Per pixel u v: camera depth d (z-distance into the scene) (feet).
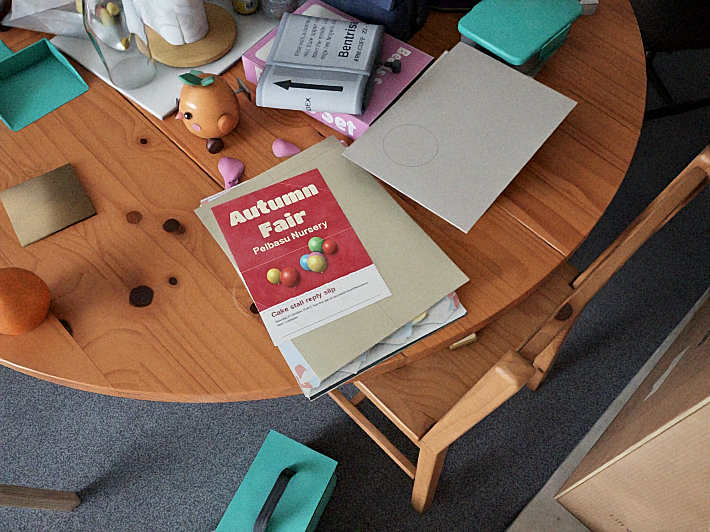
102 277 2.489
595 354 5.049
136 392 2.263
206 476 4.530
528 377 2.048
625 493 3.538
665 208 2.445
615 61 3.149
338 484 4.516
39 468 4.540
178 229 2.608
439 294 2.413
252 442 4.656
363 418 4.125
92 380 2.277
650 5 4.957
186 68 3.040
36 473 4.522
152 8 2.902
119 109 2.936
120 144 2.831
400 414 3.271
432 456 3.238
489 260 2.556
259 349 2.347
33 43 3.007
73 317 2.401
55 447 4.616
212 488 4.489
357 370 2.289
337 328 2.335
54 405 4.772
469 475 4.562
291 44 2.810
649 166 6.027
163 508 4.417
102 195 2.688
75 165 2.767
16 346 2.338
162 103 2.924
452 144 2.639
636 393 4.596
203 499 4.451
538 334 2.168
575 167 2.805
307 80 2.683
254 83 3.002
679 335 4.924
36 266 2.510
